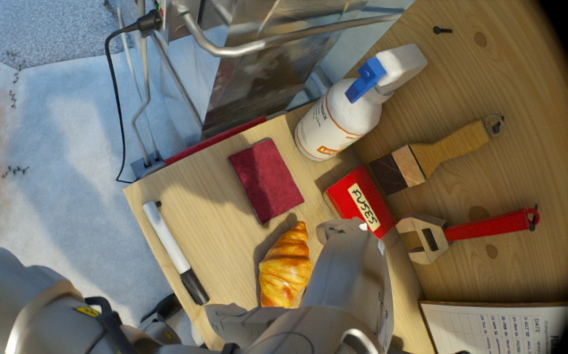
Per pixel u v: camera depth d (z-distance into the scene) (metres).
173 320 1.118
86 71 1.255
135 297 1.106
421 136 0.336
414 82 0.308
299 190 0.423
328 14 0.403
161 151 1.255
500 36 0.182
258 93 0.600
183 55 0.524
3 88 1.138
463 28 0.215
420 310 0.435
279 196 0.414
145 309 1.104
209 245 0.388
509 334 0.254
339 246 0.170
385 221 0.421
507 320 0.256
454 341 0.363
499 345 0.273
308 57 0.538
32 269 0.114
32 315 0.095
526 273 0.241
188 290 0.365
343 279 0.142
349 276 0.142
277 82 0.591
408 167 0.340
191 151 0.503
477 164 0.273
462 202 0.313
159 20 0.369
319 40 0.484
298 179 0.435
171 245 0.362
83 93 1.230
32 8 1.256
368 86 0.251
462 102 0.260
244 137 0.431
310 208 0.429
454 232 0.308
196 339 1.119
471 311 0.316
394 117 0.363
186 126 0.742
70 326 0.099
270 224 0.412
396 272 0.439
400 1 0.522
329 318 0.114
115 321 0.104
